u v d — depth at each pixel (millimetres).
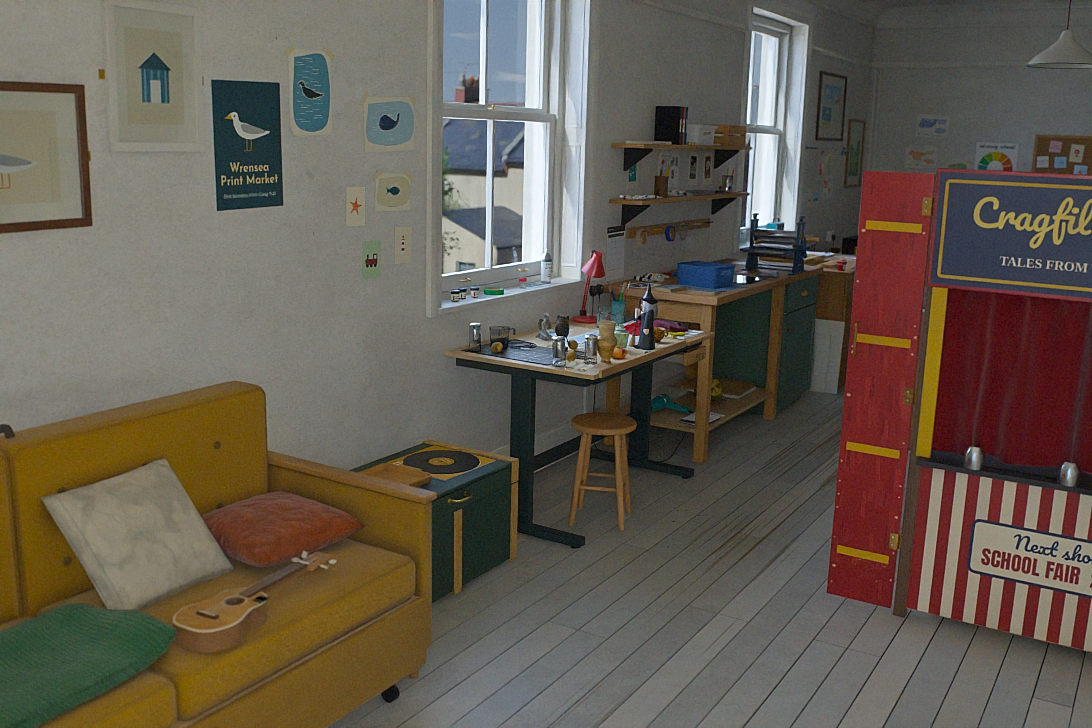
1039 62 6000
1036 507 3458
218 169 3359
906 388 3610
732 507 4874
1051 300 3391
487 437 4925
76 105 2881
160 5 3064
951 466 3528
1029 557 3495
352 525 3164
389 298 4182
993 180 3357
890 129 9690
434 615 3698
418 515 3110
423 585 3154
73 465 2774
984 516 3554
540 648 3476
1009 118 9132
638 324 5050
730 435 6076
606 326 4298
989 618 3598
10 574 2653
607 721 3045
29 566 2700
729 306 6530
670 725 3031
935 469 3618
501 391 4978
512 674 3301
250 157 3467
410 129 4152
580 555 4266
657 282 5814
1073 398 3406
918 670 3381
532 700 3149
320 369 3893
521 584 3973
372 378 4156
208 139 3310
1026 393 3439
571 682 3261
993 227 3380
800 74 8114
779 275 6279
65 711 2210
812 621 3721
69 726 2169
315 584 2892
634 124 5786
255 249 3542
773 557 4294
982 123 9257
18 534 2672
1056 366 3408
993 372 3530
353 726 2980
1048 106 8950
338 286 3919
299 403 3821
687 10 6140
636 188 5906
